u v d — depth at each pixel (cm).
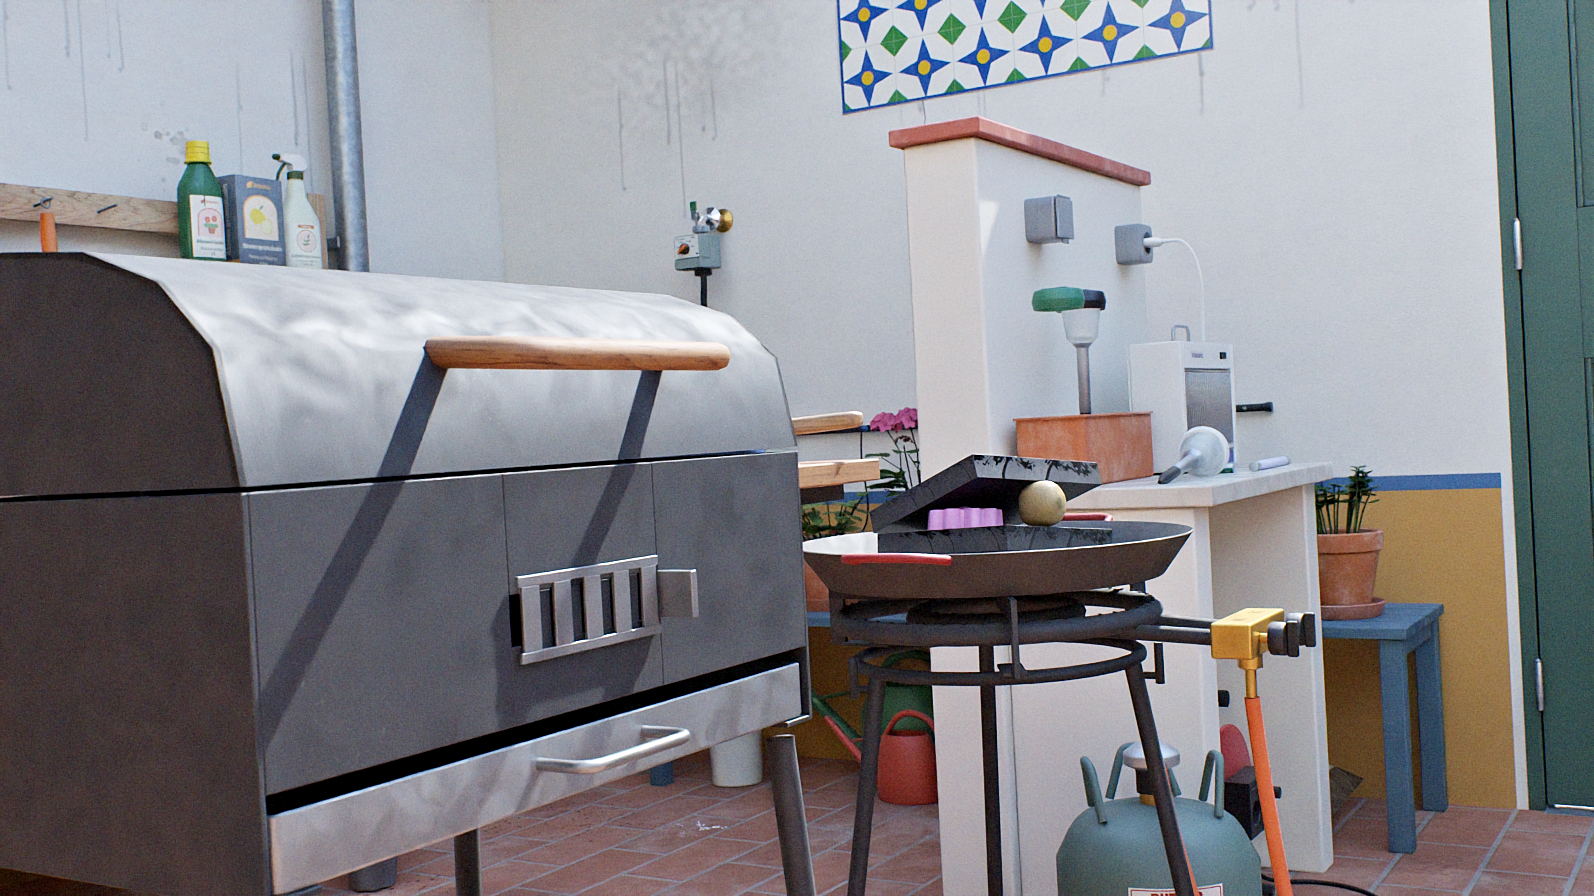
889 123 370.2
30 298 82.8
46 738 83.6
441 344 87.0
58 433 82.0
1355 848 283.5
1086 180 267.1
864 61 372.7
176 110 347.5
